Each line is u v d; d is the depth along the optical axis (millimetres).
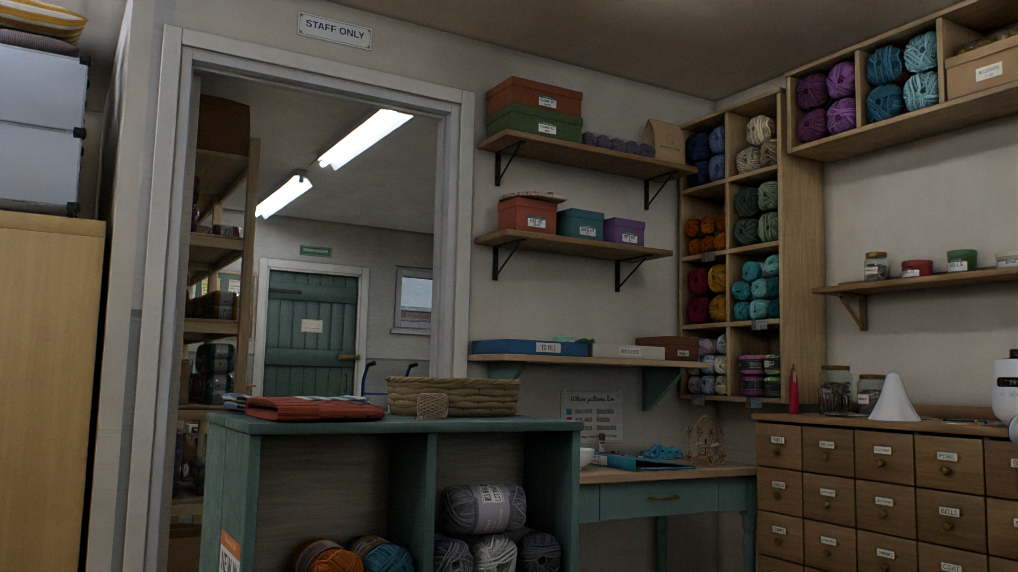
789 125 2942
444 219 2926
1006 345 2440
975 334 2525
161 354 2384
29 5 2408
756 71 3260
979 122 2551
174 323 2454
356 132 4645
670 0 2674
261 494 1351
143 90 2423
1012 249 2447
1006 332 2443
